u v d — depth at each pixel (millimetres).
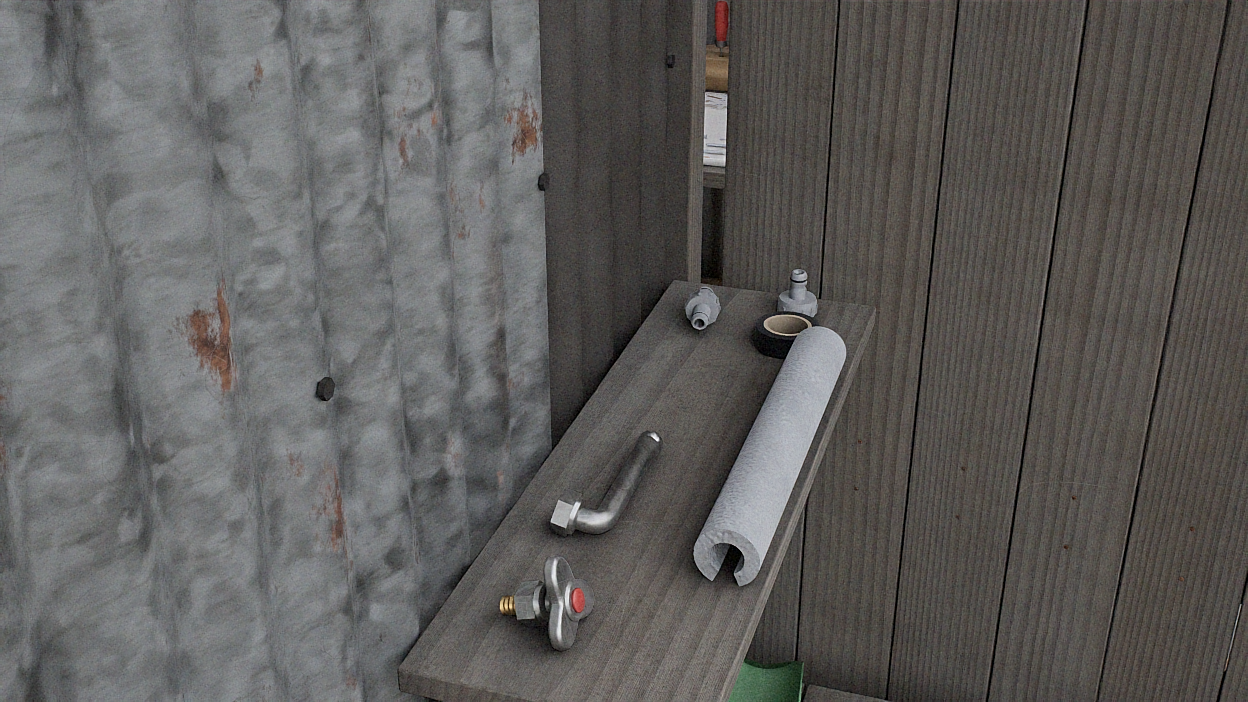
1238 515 1284
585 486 1024
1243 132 1151
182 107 574
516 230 971
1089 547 1371
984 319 1328
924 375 1383
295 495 726
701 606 901
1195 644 1356
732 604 902
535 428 1049
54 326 526
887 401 1415
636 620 888
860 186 1336
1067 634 1422
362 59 712
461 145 866
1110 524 1350
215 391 629
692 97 1320
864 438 1446
